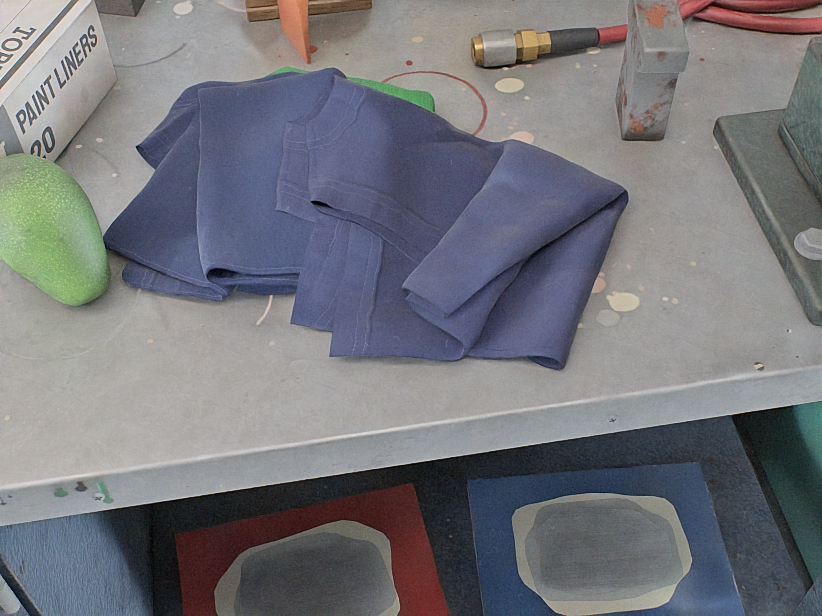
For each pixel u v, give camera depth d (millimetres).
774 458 1521
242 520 1301
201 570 1260
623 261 676
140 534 1233
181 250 667
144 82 792
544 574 1253
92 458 588
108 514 1075
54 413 607
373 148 685
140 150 737
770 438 1525
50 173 623
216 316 651
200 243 647
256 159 686
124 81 793
